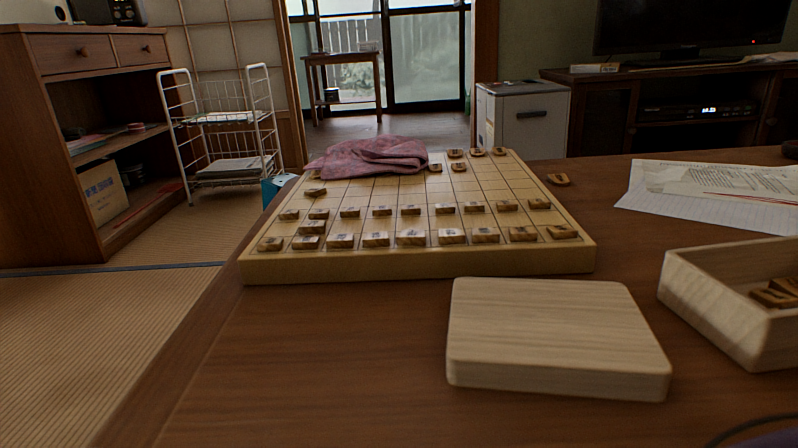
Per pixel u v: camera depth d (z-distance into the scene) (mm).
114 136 1896
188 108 2273
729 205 571
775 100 1738
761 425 268
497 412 290
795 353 303
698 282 344
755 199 581
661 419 276
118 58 1704
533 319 339
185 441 284
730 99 1839
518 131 1654
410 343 360
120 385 981
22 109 1349
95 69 1573
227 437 285
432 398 304
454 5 3701
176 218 1940
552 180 696
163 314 1235
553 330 325
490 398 301
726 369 311
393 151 720
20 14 1758
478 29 2072
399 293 431
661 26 1827
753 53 2126
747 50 2121
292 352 359
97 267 1539
